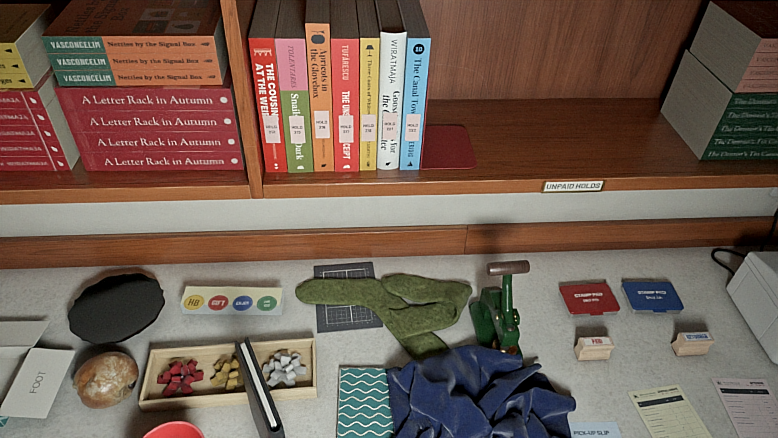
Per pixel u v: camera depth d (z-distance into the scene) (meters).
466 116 0.980
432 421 0.949
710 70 0.881
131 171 0.828
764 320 1.112
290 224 1.207
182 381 0.991
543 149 0.913
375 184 0.831
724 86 0.845
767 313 1.104
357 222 1.219
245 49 0.697
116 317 1.097
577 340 1.119
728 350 1.115
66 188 0.792
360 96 0.768
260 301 1.122
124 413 0.967
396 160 0.850
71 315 1.083
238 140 0.805
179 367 1.011
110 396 0.954
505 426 0.921
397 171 0.853
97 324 1.079
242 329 1.108
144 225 1.175
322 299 1.159
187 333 1.096
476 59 0.975
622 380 1.054
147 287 1.148
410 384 0.975
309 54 0.721
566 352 1.097
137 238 1.173
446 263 1.264
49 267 1.205
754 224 1.299
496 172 0.861
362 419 0.961
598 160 0.895
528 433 0.933
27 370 0.987
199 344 1.078
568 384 1.043
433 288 1.193
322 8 0.732
